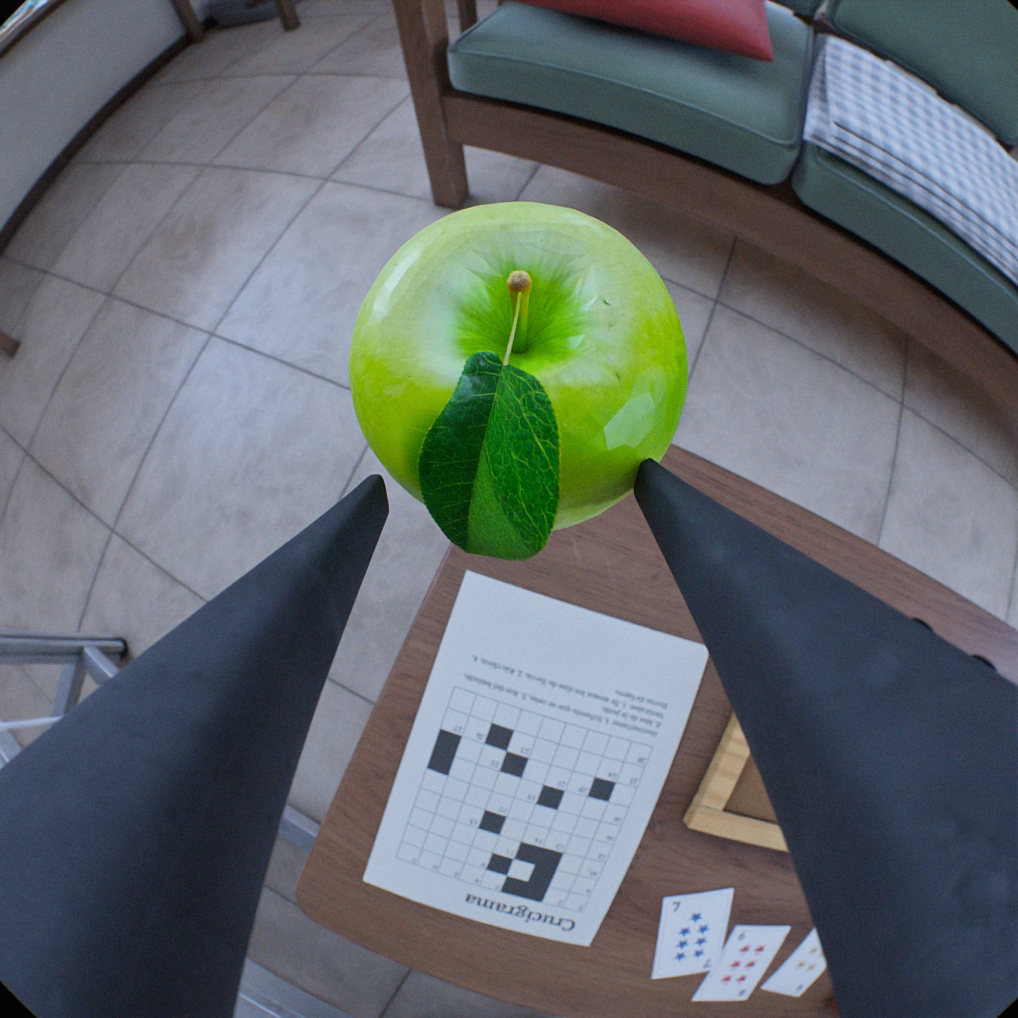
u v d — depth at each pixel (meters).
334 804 0.345
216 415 0.878
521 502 0.087
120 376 0.909
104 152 1.131
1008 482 0.822
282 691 0.055
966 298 0.519
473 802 0.344
